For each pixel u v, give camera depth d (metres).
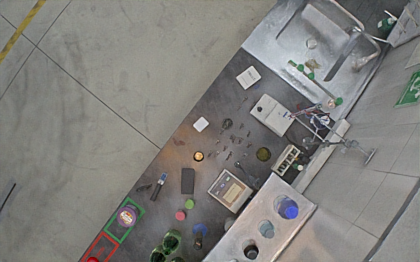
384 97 1.519
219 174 1.943
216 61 2.871
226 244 1.435
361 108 1.744
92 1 2.889
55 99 2.859
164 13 2.885
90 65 2.869
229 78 1.961
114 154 2.844
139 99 2.860
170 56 2.872
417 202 0.790
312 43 2.239
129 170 2.840
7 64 2.870
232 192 1.889
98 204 2.829
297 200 1.442
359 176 1.241
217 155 1.947
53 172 2.837
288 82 1.961
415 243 0.689
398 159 1.038
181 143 1.948
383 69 1.794
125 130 2.851
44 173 2.837
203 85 2.864
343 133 1.722
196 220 1.934
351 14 1.977
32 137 2.847
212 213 1.936
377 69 1.904
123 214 1.824
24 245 2.813
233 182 1.897
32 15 2.886
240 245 1.435
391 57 1.784
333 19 2.189
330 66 2.207
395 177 0.984
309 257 1.153
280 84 1.961
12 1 2.891
